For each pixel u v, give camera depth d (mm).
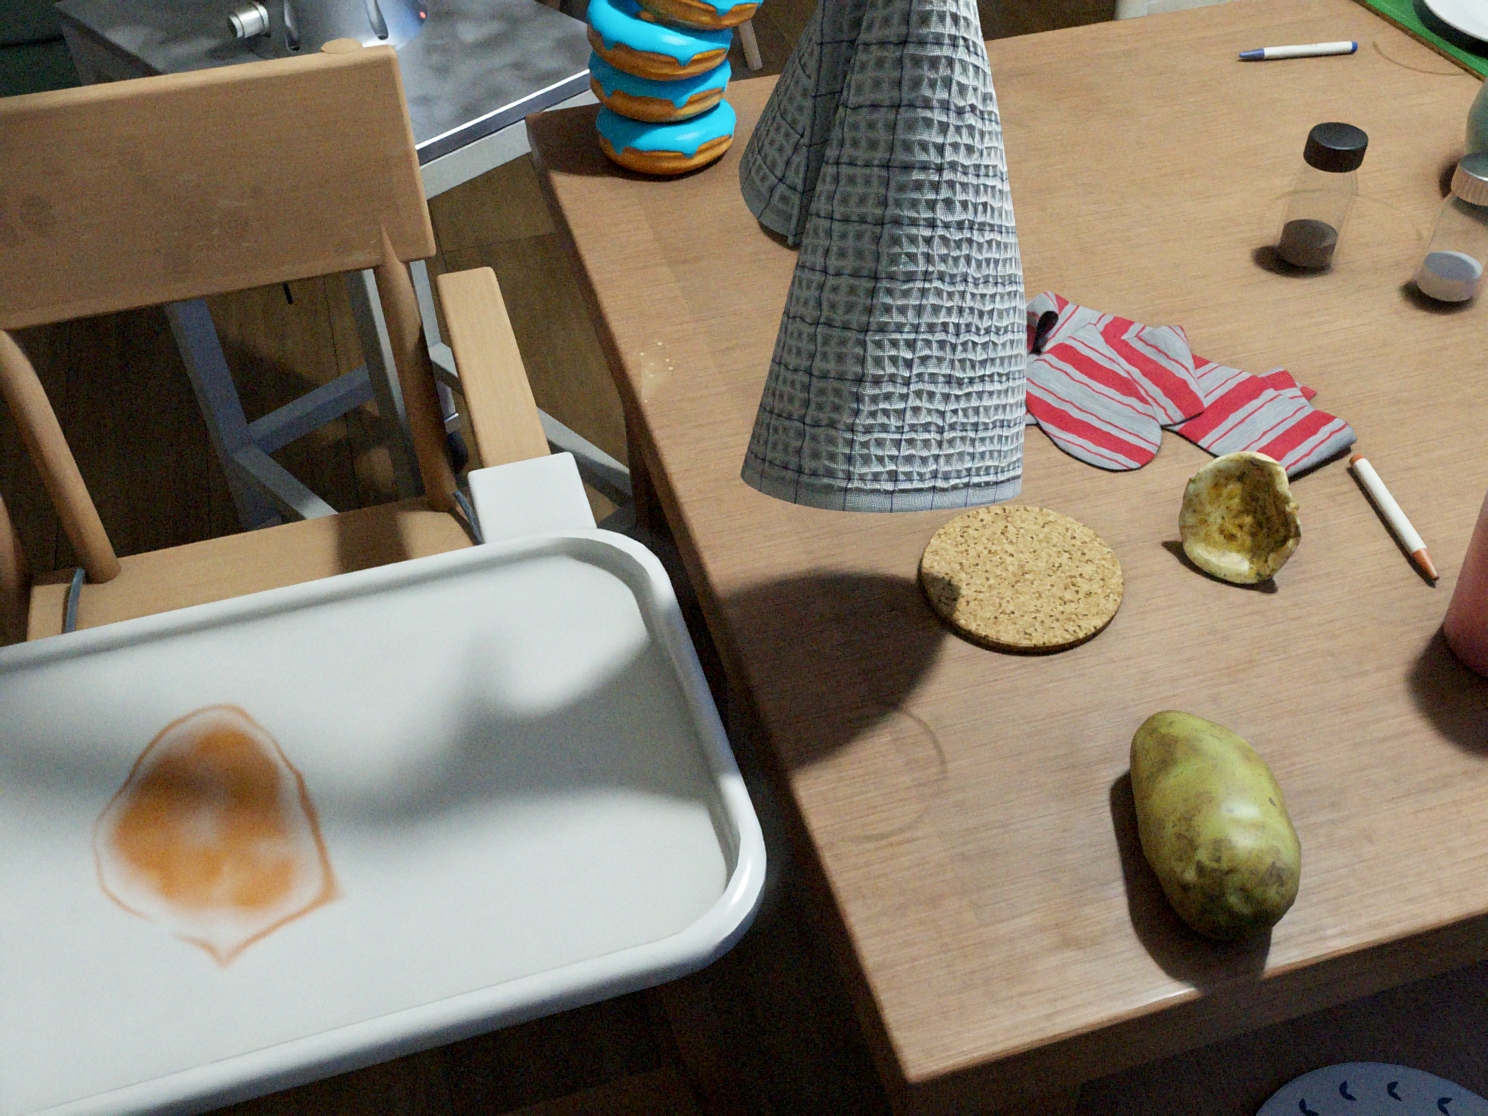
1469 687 670
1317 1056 858
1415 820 618
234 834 628
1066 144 1038
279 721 673
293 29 1215
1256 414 802
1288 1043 864
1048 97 1090
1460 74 1099
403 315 946
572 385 2076
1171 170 1009
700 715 653
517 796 639
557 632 710
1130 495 769
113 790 647
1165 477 779
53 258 857
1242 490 718
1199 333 871
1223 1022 590
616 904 599
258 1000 572
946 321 560
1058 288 909
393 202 895
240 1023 565
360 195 886
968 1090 558
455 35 1255
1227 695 669
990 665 685
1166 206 975
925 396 569
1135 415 808
